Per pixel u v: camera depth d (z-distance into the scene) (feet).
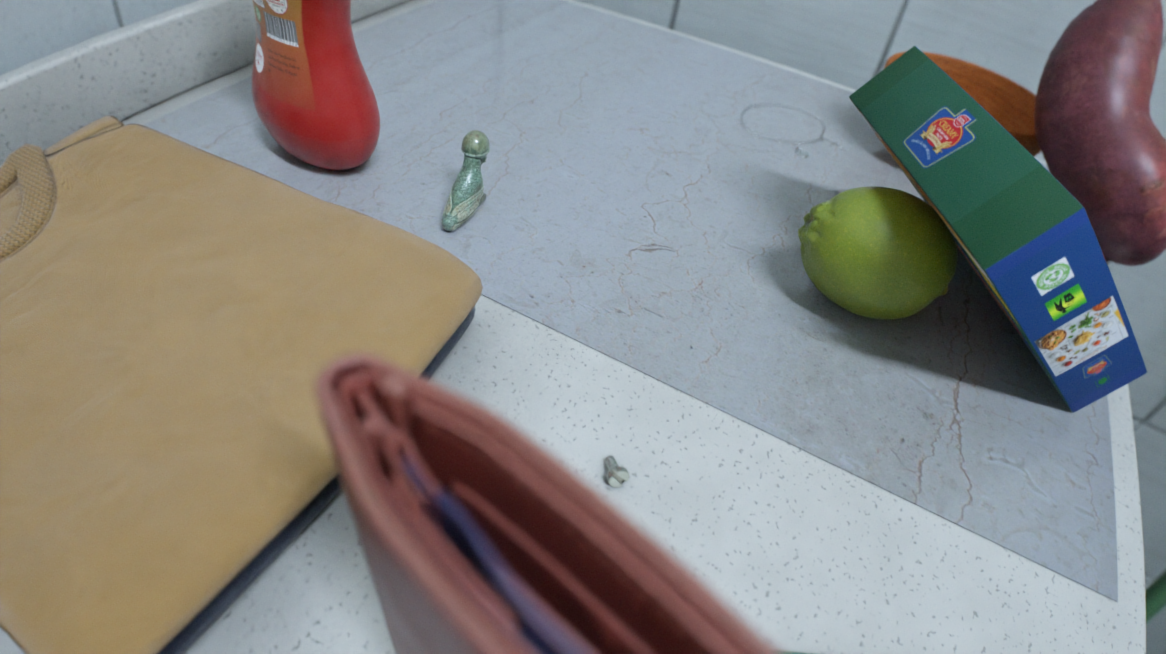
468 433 0.301
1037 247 0.678
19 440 0.593
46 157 0.963
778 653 0.240
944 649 0.657
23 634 0.458
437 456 0.327
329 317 0.756
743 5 1.959
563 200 1.171
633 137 1.363
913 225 0.880
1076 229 0.662
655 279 1.039
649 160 1.302
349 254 0.823
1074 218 0.651
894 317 0.960
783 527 0.748
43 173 0.925
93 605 0.480
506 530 0.321
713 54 1.744
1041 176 0.693
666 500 0.758
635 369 0.899
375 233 0.849
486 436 0.304
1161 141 0.988
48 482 0.559
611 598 0.287
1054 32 1.572
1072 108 1.056
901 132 0.881
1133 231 1.028
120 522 0.537
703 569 0.702
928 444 0.854
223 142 1.199
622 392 0.868
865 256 0.896
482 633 0.236
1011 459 0.849
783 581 0.700
